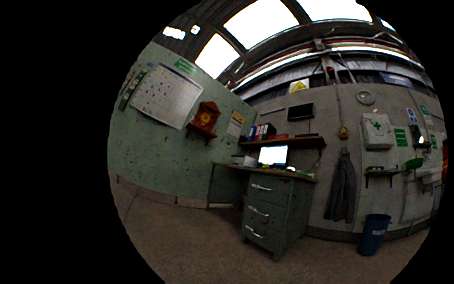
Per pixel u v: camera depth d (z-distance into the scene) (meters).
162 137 0.792
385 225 0.415
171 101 0.814
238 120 1.913
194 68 0.962
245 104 2.033
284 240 0.598
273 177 0.778
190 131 1.162
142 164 0.511
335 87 1.416
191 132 1.177
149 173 0.605
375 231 0.457
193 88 1.065
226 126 1.699
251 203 0.812
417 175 0.398
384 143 0.753
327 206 1.011
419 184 0.359
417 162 0.331
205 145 1.370
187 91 0.994
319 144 1.267
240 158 1.513
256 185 0.839
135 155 0.403
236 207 1.711
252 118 2.228
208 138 1.367
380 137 0.794
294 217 0.721
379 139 0.798
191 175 1.178
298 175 0.670
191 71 0.939
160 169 0.767
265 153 1.549
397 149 0.714
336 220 0.870
